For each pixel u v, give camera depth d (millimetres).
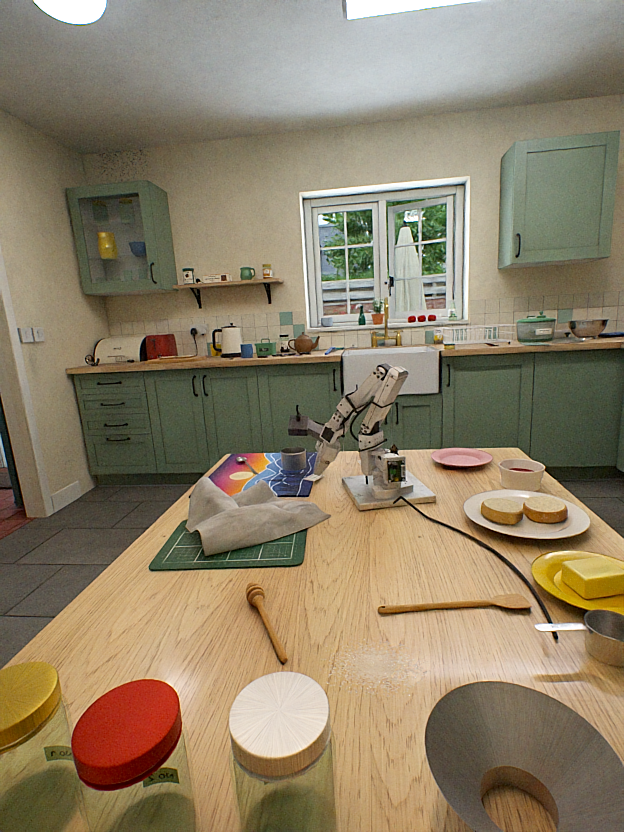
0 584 2085
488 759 335
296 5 1886
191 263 3405
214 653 491
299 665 467
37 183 2854
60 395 3005
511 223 2830
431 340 3322
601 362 2681
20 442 2733
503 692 358
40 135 2894
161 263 3181
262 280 3174
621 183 2962
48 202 2948
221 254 3364
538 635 490
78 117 2741
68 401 3083
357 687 435
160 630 534
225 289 3419
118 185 3036
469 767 325
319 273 3518
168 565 676
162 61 2222
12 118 2666
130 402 3101
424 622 521
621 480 2882
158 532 795
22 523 2761
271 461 1155
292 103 2723
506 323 3235
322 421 2972
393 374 826
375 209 3367
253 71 2356
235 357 3161
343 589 595
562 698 409
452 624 515
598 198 2732
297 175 3180
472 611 536
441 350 2746
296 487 961
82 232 3136
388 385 836
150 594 609
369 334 3364
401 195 3303
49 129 2876
